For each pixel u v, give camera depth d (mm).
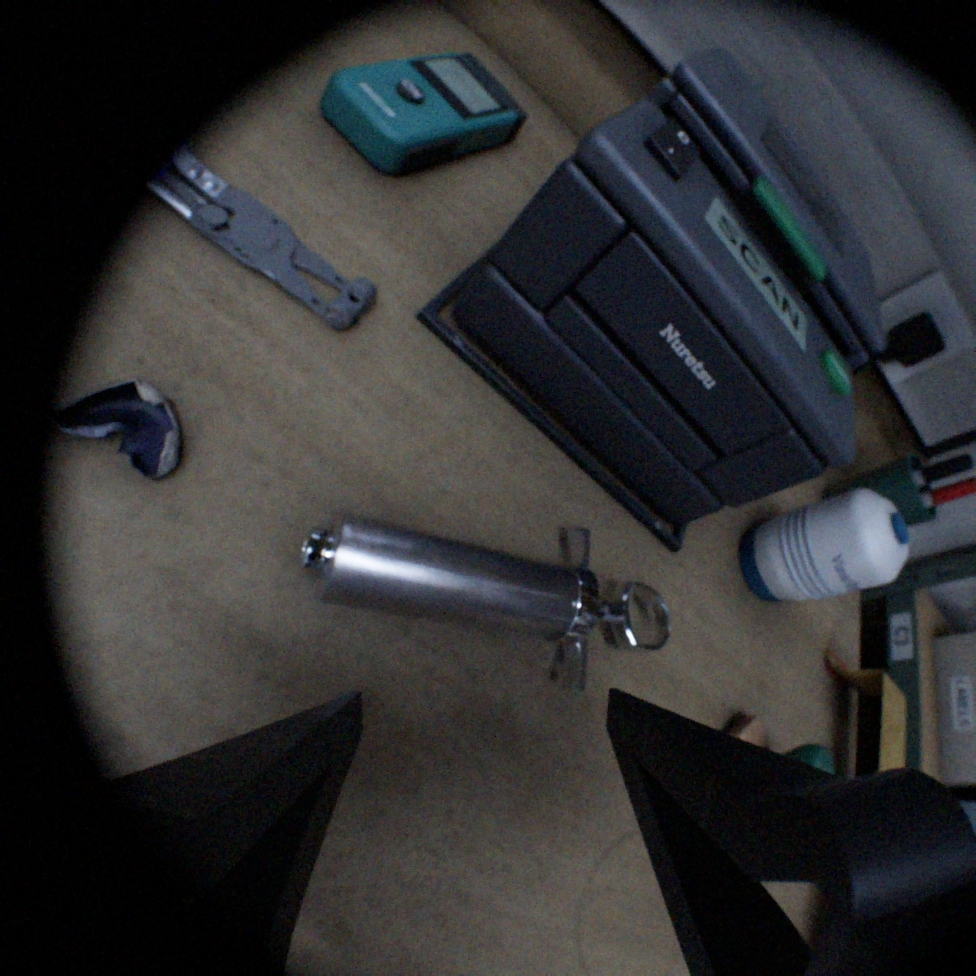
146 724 130
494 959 174
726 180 258
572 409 267
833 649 435
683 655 299
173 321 166
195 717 140
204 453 164
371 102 227
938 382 445
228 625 155
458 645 208
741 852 62
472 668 209
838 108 314
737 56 310
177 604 146
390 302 235
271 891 66
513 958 179
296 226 211
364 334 221
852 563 306
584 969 196
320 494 188
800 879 51
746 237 225
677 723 93
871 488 468
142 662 134
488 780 198
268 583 167
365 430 208
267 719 154
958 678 593
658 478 286
